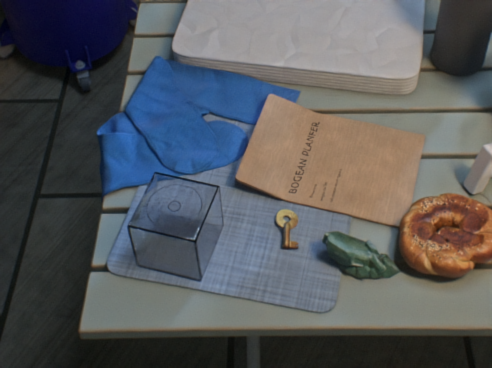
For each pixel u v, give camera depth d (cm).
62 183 190.1
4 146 198.2
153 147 101.3
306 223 94.1
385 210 95.0
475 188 95.6
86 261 175.0
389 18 114.4
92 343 161.9
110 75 214.9
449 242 88.0
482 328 85.1
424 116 105.9
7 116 205.1
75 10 197.9
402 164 99.7
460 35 105.5
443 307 86.7
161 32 118.5
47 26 199.6
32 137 200.1
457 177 98.8
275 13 115.6
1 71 216.7
